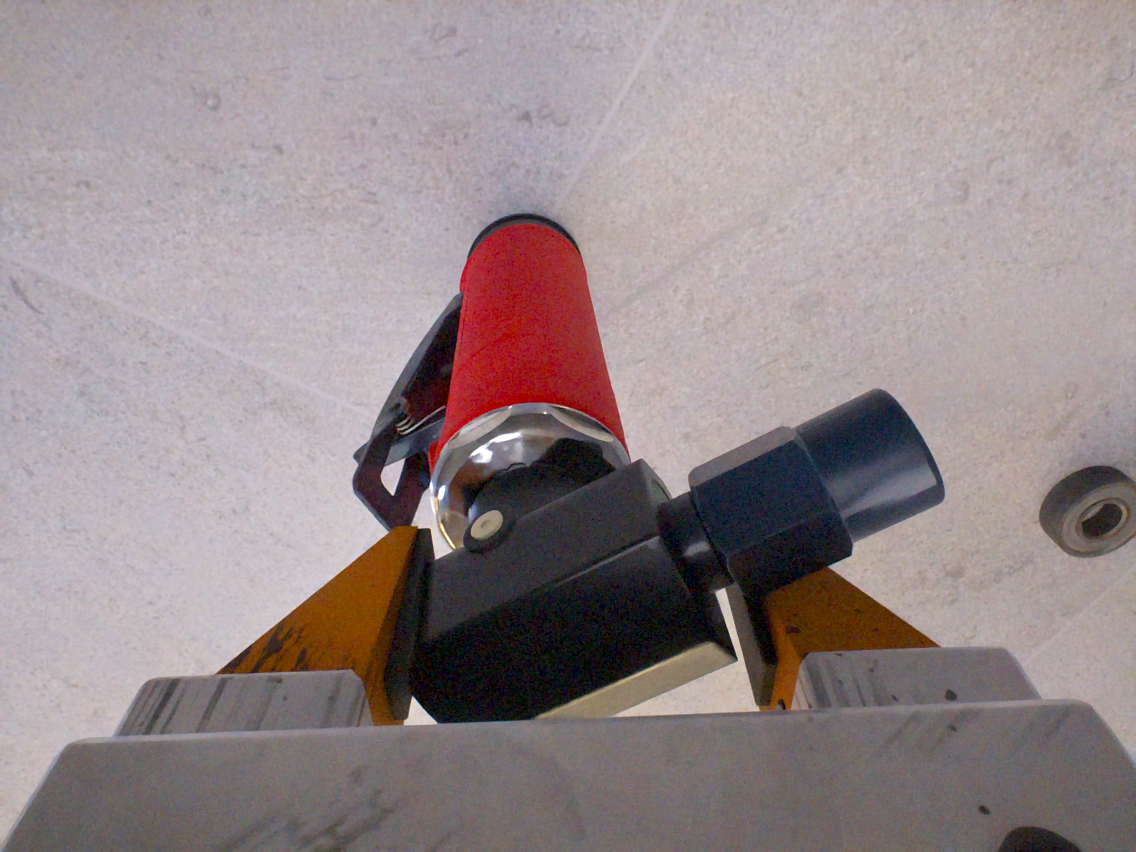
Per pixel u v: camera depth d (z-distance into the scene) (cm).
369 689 8.6
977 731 5.7
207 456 26.8
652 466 28.7
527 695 9.0
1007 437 29.6
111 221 22.7
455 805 5.2
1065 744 5.6
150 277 23.6
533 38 21.3
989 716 5.8
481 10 20.9
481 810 5.2
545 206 23.6
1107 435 30.0
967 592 33.6
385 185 22.9
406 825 5.1
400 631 9.8
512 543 9.9
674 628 8.7
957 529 31.7
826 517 8.9
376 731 5.7
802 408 28.1
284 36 20.7
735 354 26.7
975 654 8.0
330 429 26.7
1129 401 29.3
